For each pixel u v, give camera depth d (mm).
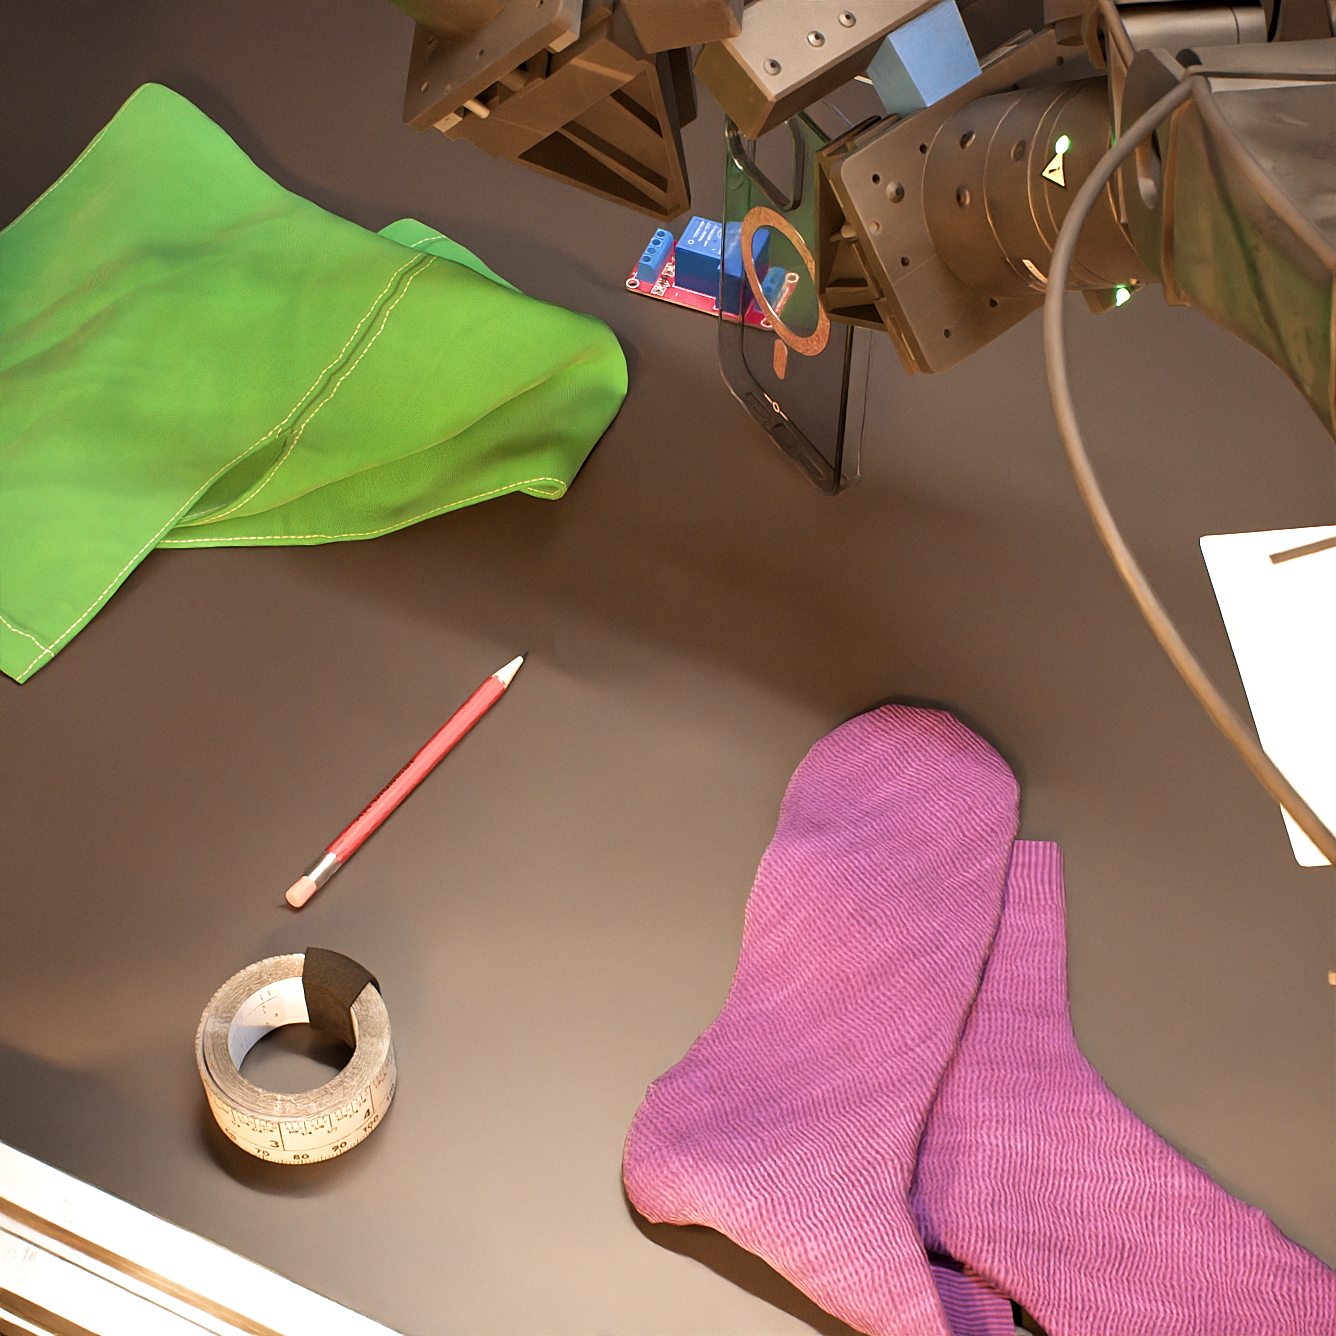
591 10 888
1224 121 655
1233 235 682
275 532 1075
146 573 1065
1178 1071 943
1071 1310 882
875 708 1032
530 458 1074
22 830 994
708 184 1197
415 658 1043
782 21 878
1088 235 839
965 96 904
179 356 1110
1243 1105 936
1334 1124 932
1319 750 1023
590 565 1071
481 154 1206
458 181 1196
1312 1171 922
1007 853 980
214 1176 914
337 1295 890
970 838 980
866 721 1019
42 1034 945
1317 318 627
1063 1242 895
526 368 1094
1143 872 991
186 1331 838
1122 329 1150
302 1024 949
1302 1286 888
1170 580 1071
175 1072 937
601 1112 931
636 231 1180
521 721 1026
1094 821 1004
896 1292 866
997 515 1089
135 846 991
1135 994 961
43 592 1056
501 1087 936
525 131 923
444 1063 941
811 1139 904
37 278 1151
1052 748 1023
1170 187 731
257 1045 944
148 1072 937
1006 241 871
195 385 1105
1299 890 987
